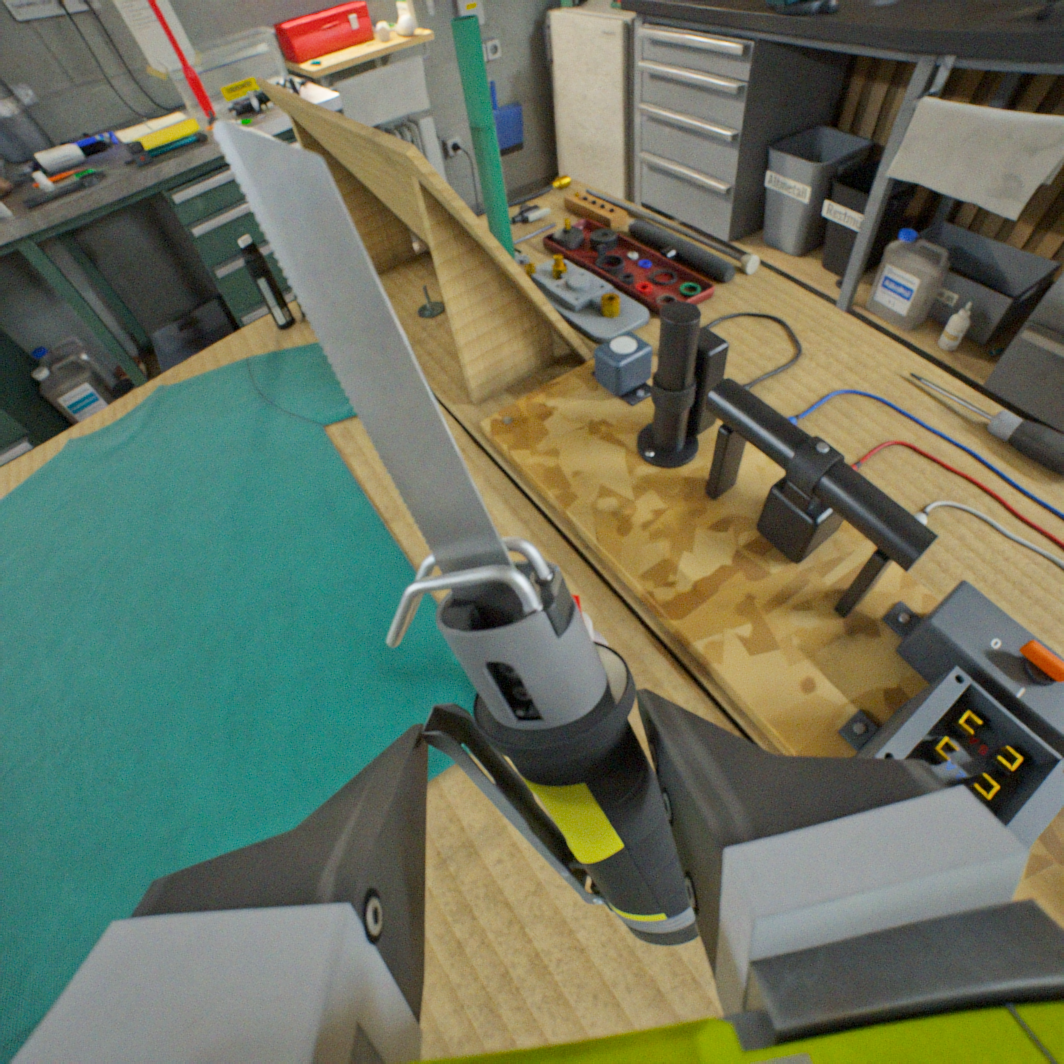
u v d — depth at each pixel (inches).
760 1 55.75
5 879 15.11
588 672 4.03
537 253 31.21
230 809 15.71
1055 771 10.53
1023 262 61.28
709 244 29.06
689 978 12.29
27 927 14.30
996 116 41.10
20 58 56.34
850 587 15.27
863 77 68.13
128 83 61.43
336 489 22.42
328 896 2.87
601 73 78.39
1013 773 11.34
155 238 73.62
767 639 16.34
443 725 5.26
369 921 2.87
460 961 13.09
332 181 2.58
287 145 2.50
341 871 3.03
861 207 62.10
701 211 78.73
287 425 25.11
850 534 17.93
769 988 2.34
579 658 3.93
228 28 63.22
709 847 3.03
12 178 52.98
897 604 16.17
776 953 2.47
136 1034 2.20
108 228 69.33
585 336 26.25
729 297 26.95
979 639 13.18
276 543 21.29
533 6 80.98
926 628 13.82
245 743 16.89
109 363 80.88
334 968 2.38
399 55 75.70
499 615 4.08
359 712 17.13
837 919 2.40
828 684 15.31
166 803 15.96
